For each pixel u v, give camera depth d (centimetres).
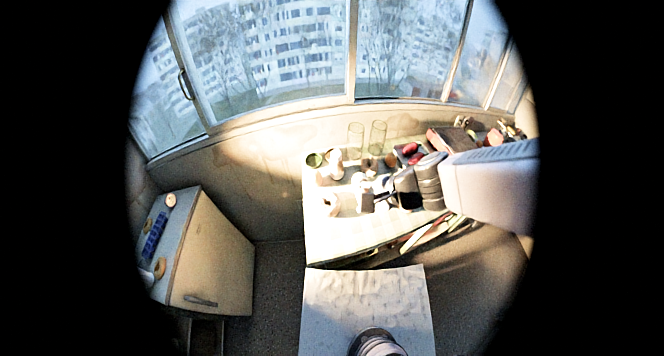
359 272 52.9
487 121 87.0
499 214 5.7
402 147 69.3
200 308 39.0
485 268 85.8
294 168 76.3
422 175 16.1
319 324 41.2
